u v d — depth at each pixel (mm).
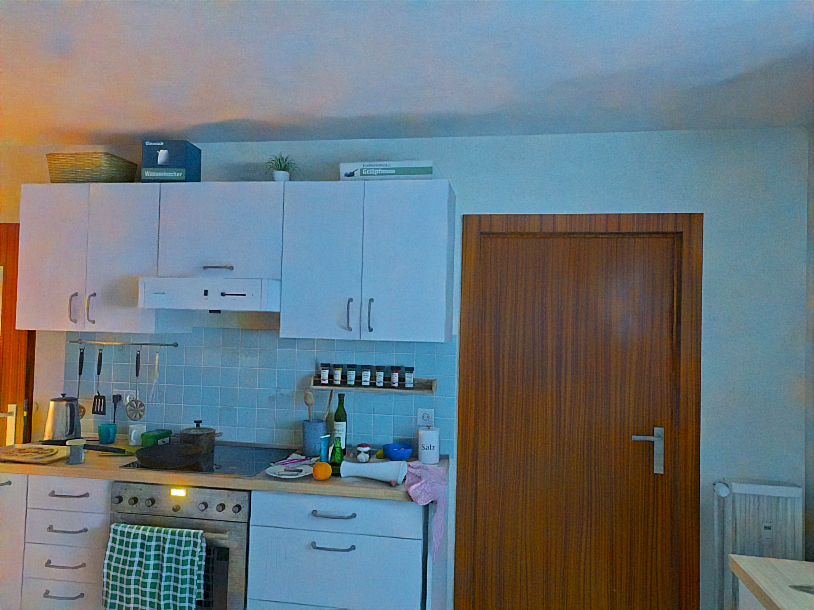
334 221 2694
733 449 2701
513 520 2956
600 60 2069
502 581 2957
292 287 2719
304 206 2720
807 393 2638
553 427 2936
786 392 2671
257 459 2769
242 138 3072
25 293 2944
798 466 2656
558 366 2940
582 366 2921
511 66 2131
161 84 2390
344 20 1837
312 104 2557
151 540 2437
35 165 3333
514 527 2954
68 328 2900
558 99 2430
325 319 2689
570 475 2917
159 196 2843
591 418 2908
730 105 2461
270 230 2744
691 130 2768
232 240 2773
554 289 2954
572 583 2902
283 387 3061
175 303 2660
